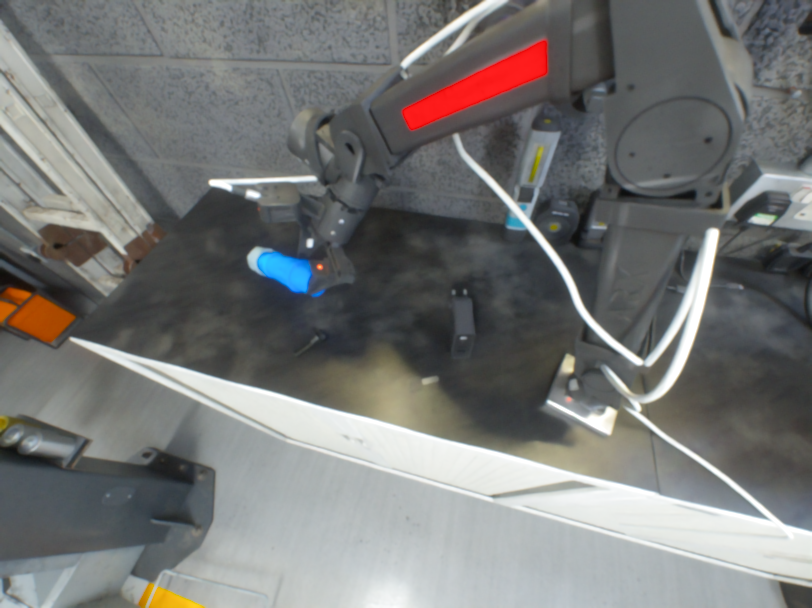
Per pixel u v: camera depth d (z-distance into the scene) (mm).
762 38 365
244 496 1338
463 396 465
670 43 132
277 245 665
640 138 162
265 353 522
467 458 599
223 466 1409
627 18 133
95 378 1686
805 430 414
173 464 1406
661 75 141
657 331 509
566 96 178
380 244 651
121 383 1662
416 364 498
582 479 411
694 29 125
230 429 1501
